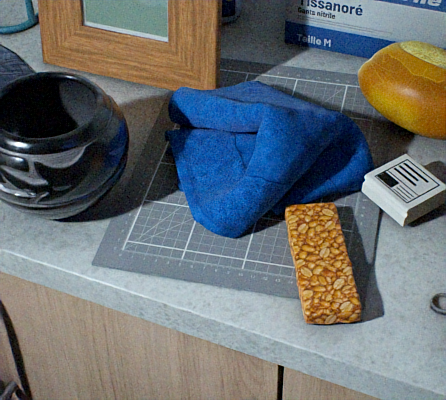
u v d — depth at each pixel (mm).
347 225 768
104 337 822
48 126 819
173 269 734
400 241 758
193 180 782
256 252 746
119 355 831
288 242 754
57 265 742
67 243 760
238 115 769
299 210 761
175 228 767
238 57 950
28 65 943
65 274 741
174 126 865
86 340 837
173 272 731
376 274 732
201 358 782
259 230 764
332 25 935
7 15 1012
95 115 730
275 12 1012
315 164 794
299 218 754
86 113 811
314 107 793
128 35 886
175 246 752
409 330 691
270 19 1002
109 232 764
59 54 928
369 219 773
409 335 687
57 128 821
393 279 728
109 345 827
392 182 772
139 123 873
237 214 742
